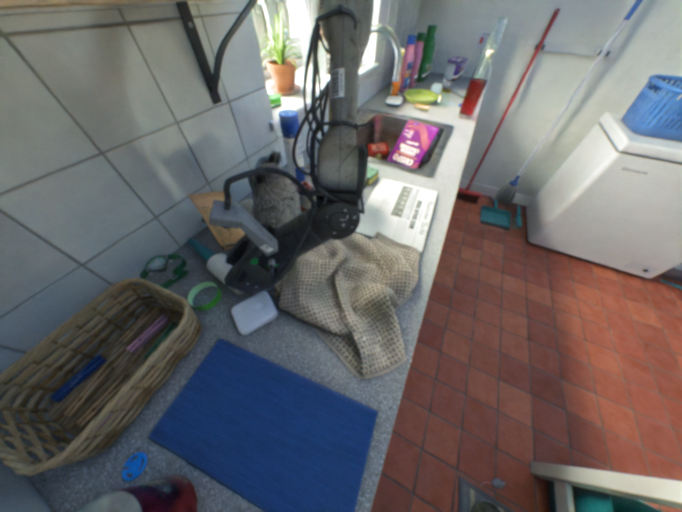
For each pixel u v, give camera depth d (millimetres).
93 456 320
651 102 1175
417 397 1149
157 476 315
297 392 377
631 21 1270
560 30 1397
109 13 344
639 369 1255
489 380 1205
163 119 454
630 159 1231
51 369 358
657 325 1423
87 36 333
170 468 321
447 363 1256
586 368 1253
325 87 431
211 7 461
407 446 1027
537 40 1455
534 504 919
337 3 276
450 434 1057
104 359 396
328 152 301
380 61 1315
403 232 623
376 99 1356
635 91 1430
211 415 357
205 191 596
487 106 1802
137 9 369
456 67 1560
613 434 1070
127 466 320
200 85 494
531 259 1749
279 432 345
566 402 1149
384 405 374
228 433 343
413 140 1082
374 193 736
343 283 509
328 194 329
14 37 282
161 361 392
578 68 1468
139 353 413
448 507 909
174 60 437
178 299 395
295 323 460
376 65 1240
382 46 1267
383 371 403
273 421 353
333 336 442
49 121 329
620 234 1493
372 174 765
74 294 426
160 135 460
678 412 1130
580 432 1071
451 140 1017
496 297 1529
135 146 429
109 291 405
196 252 574
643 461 1010
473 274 1646
